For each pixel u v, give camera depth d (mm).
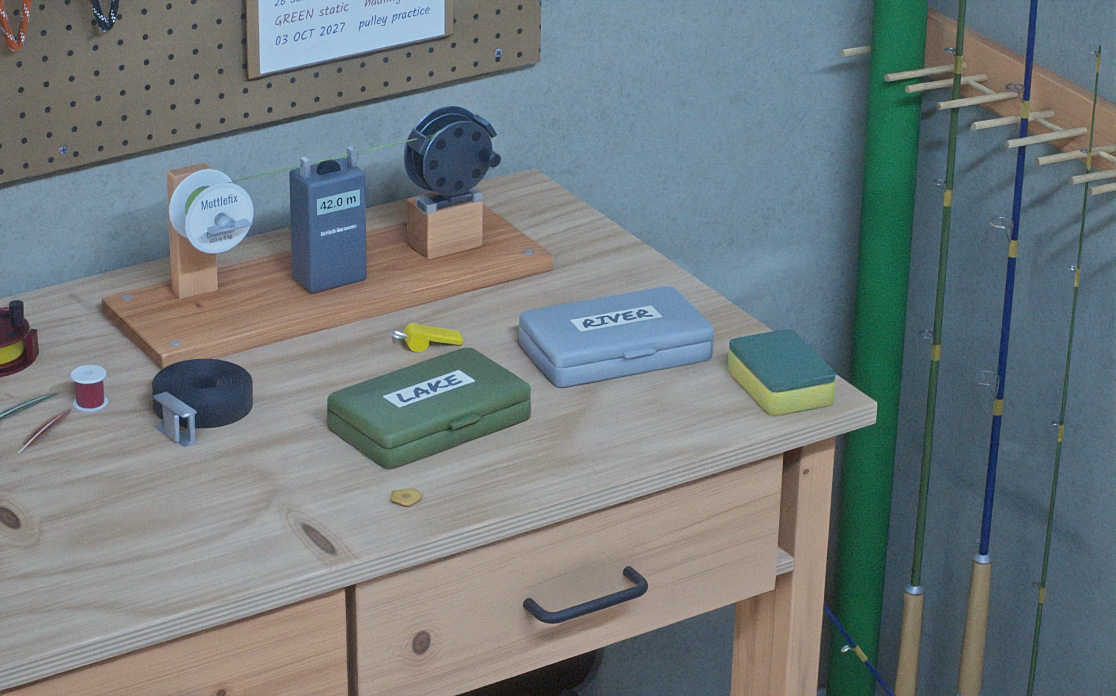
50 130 2693
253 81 2789
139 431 2526
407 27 2840
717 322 2718
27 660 2213
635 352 2605
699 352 2640
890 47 3077
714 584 2587
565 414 2561
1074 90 2968
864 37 3209
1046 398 3158
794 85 3184
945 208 3096
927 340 3325
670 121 3113
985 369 3242
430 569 2405
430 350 2664
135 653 2279
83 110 2703
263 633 2339
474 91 2962
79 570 2326
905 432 3407
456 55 2902
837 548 3399
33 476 2456
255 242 2859
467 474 2468
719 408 2573
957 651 3418
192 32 2731
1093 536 3142
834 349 3381
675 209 3167
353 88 2853
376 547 2363
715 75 3119
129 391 2589
